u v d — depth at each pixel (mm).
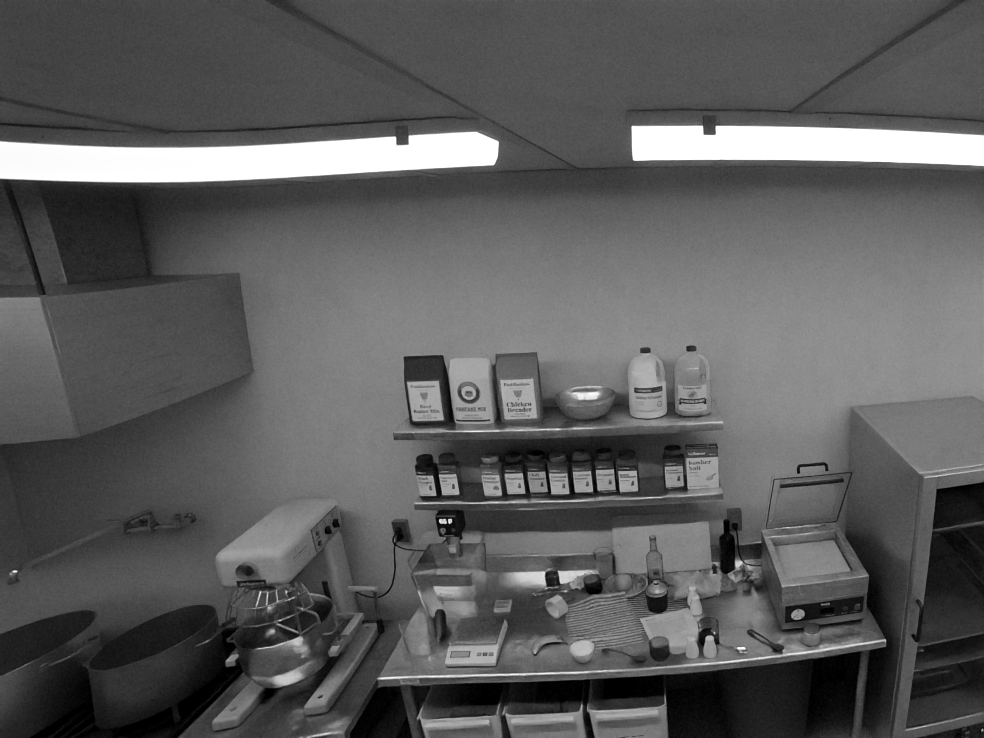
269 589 2058
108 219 2069
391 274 2461
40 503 2351
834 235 2752
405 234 2445
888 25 564
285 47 522
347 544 2603
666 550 2800
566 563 2757
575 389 2625
